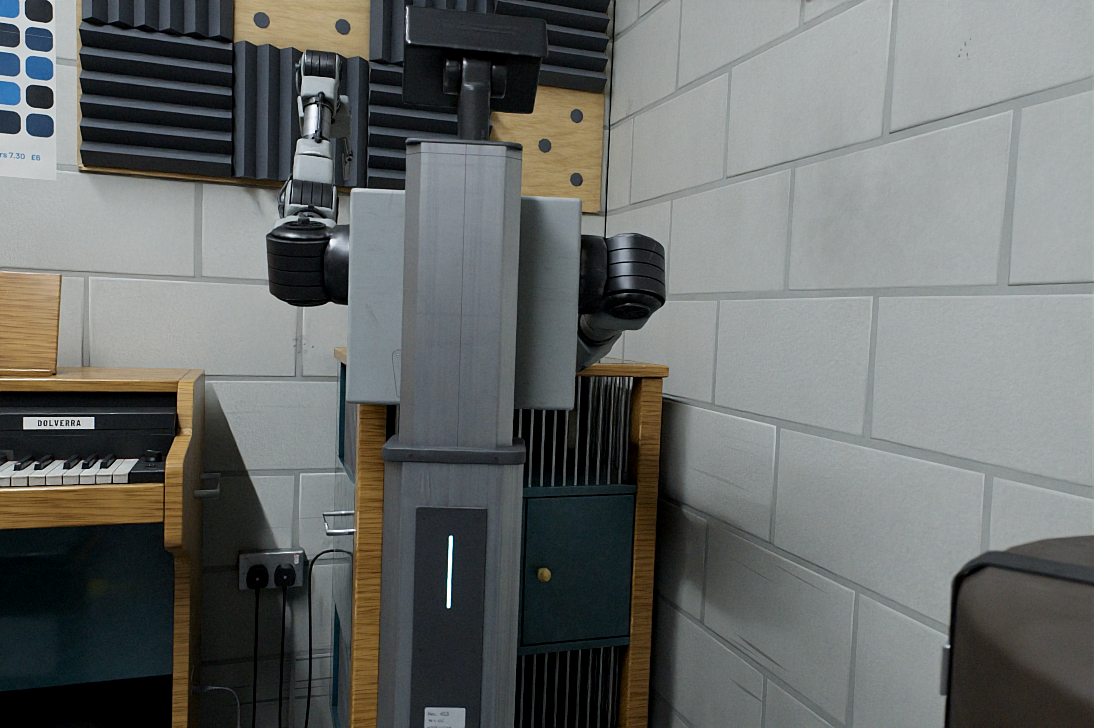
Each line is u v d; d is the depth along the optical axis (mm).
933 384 1141
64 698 1719
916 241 1175
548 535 1684
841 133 1328
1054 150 975
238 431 1970
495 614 957
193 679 1722
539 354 1060
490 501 948
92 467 1414
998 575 459
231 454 1969
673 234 1863
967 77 1095
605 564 1730
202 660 1981
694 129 1780
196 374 1736
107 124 1806
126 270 1871
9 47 1770
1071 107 956
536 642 1692
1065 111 963
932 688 1136
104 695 1742
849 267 1306
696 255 1763
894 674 1202
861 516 1272
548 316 1058
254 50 1899
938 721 1125
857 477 1281
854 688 1281
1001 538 1034
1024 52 1016
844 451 1310
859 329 1281
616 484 1735
